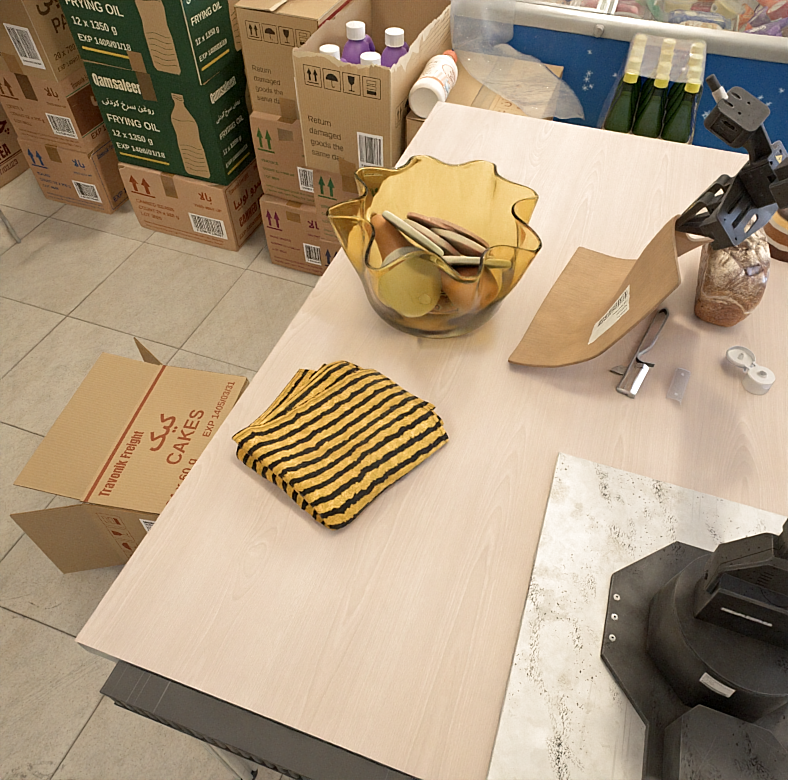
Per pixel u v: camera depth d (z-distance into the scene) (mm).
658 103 1501
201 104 1858
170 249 2242
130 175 2141
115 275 2142
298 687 602
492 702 597
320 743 575
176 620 641
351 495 698
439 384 848
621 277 984
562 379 858
